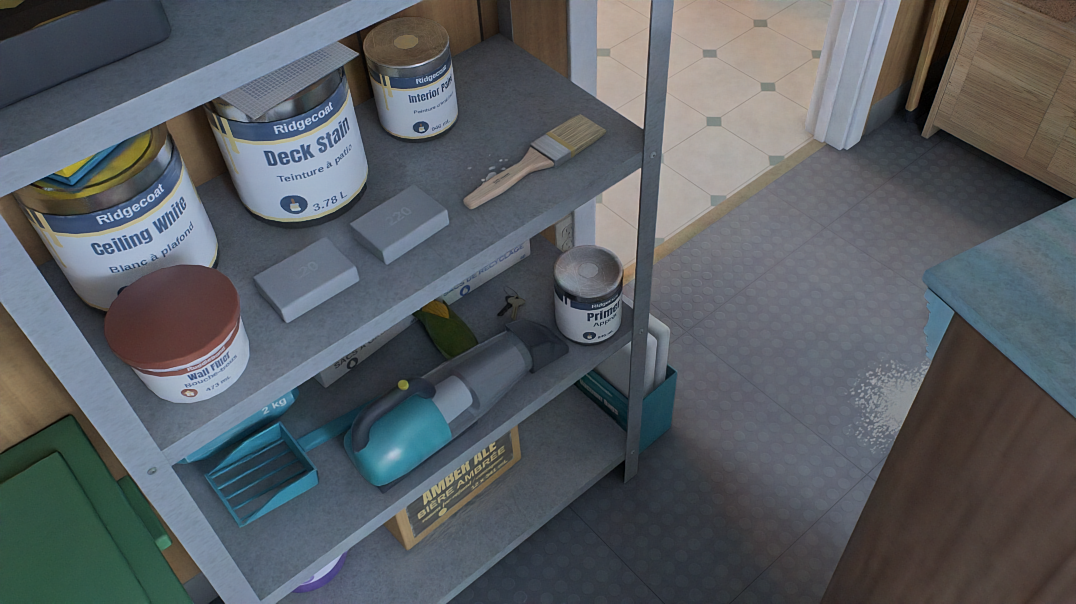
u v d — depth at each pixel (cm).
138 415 99.2
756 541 181.5
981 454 72.9
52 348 79.9
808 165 250.5
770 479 190.0
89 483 122.4
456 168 122.7
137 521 118.6
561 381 146.5
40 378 123.6
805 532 182.3
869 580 96.9
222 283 99.0
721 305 220.2
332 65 105.9
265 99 102.3
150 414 99.2
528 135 126.5
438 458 138.3
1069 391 62.5
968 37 230.2
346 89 110.1
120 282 102.8
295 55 79.3
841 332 213.7
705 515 185.4
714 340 213.5
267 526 132.3
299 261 109.3
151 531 119.4
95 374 84.5
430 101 121.6
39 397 125.2
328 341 104.7
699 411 201.2
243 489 134.4
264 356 103.6
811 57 281.2
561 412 188.1
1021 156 235.8
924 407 77.0
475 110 130.4
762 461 192.8
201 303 97.3
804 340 212.6
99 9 71.6
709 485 189.7
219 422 99.5
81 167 95.0
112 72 74.3
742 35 289.9
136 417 90.8
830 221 236.6
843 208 239.5
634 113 267.5
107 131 72.1
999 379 67.8
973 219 235.1
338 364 146.3
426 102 121.4
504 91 133.0
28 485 121.5
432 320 148.6
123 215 96.9
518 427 186.2
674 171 251.0
